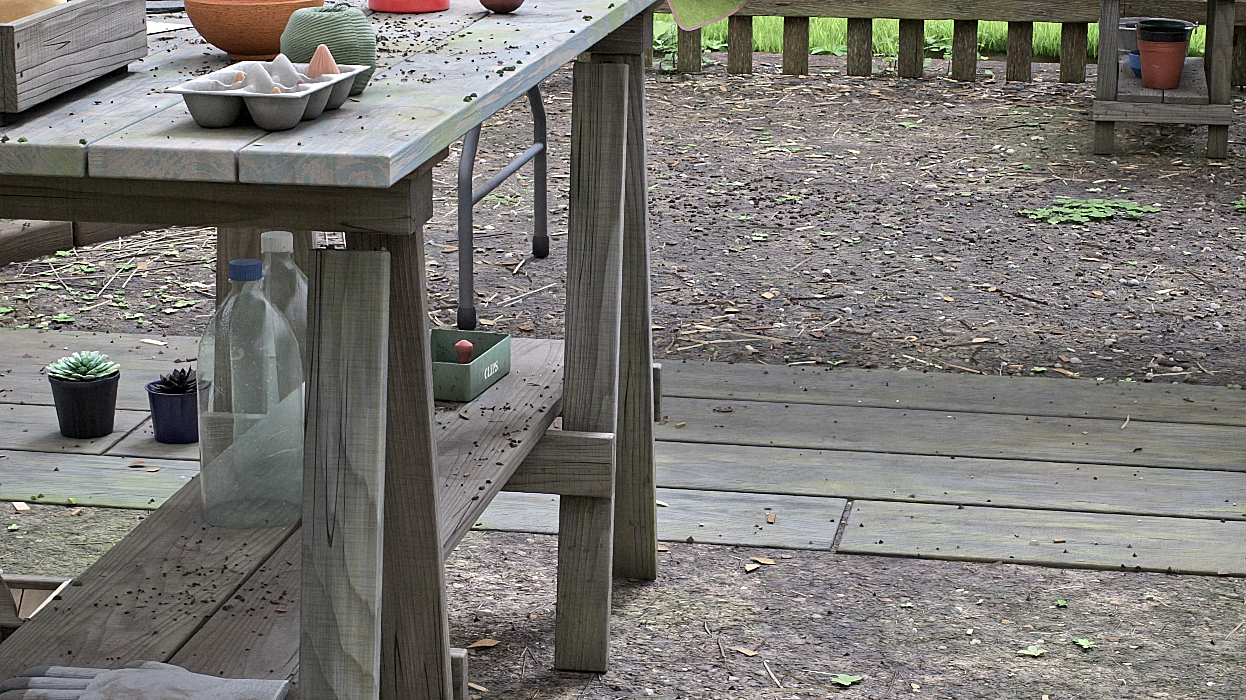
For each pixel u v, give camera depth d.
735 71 7.377
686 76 7.452
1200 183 5.948
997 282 4.994
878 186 5.892
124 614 2.353
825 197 5.775
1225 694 2.981
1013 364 4.409
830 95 7.129
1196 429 4.028
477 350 3.169
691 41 7.375
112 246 5.249
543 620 3.208
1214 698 2.964
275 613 2.357
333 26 2.085
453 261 5.151
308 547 2.055
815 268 5.083
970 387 4.257
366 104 2.075
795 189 5.868
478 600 3.281
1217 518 3.616
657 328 4.643
